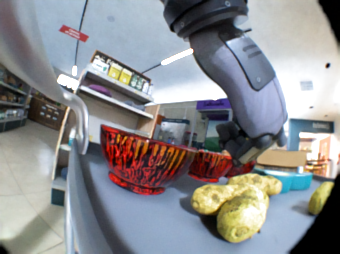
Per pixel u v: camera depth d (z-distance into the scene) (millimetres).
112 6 1631
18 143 1281
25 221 274
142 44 2540
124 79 1323
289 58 1098
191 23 57
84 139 183
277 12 635
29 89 2204
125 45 2708
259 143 51
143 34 2223
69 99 166
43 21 1949
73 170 79
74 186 60
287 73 1405
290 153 221
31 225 285
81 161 146
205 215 79
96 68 1150
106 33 2388
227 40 53
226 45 54
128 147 99
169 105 4307
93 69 1114
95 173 127
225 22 54
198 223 67
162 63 3004
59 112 3901
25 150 1262
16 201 371
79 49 3244
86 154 187
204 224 64
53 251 201
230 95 61
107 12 1780
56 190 728
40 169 1098
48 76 63
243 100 54
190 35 68
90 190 86
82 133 182
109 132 110
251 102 51
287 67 1292
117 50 2981
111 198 86
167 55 2689
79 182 59
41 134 2497
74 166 79
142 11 1665
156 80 4122
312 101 1258
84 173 114
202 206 70
